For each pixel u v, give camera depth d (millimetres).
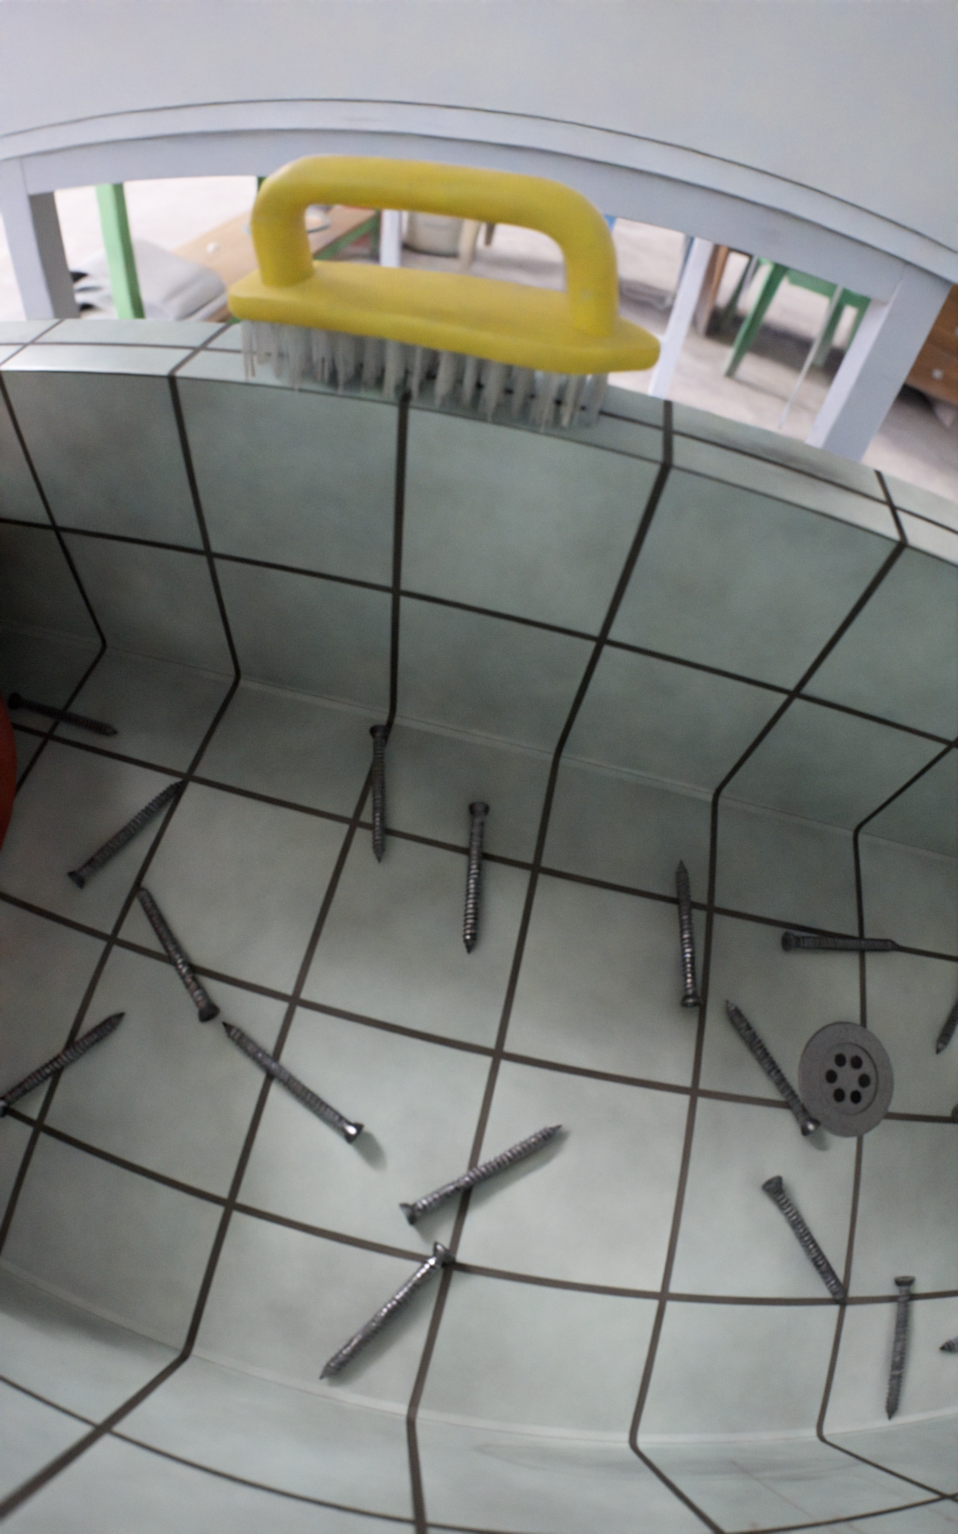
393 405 232
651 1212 265
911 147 295
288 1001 304
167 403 246
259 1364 212
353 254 2420
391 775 376
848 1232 259
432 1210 259
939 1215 262
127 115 370
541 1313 237
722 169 361
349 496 273
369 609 329
